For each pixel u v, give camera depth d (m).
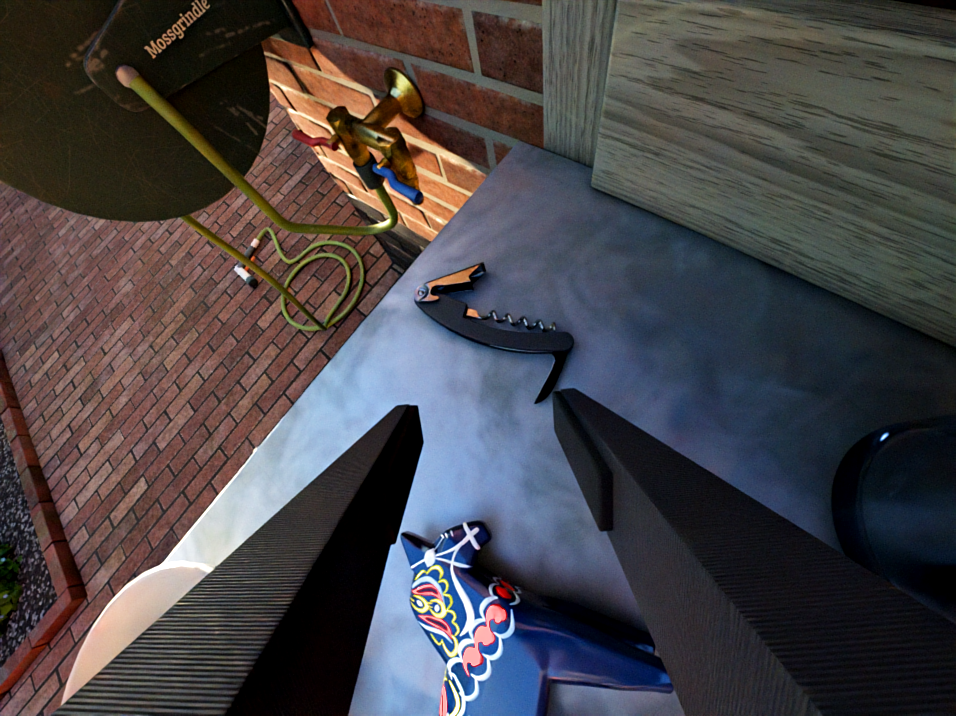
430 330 0.248
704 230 0.217
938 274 0.149
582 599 0.175
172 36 0.378
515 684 0.143
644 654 0.137
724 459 0.180
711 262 0.215
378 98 0.492
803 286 0.198
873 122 0.126
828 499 0.163
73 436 1.487
